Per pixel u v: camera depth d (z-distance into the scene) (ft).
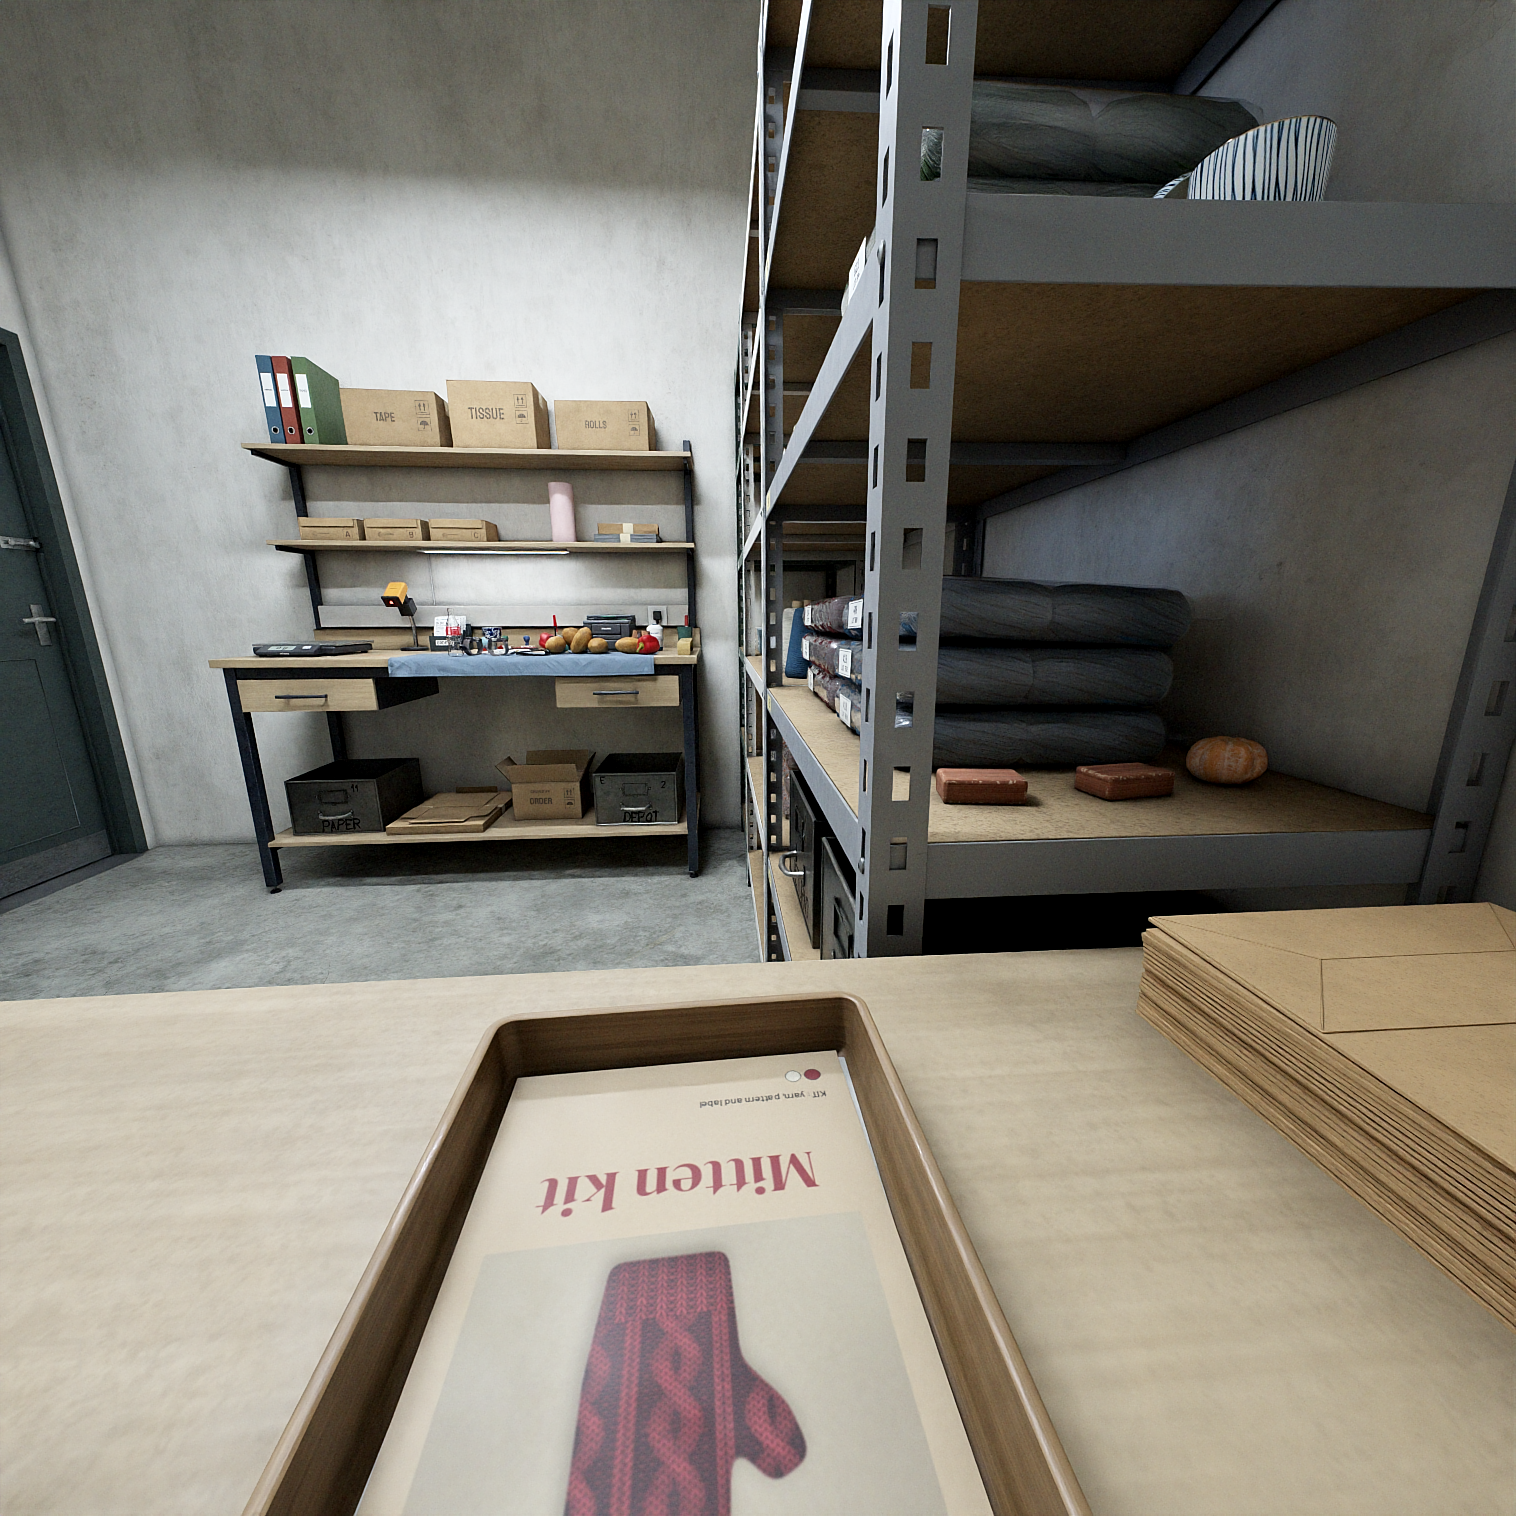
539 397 8.544
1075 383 2.068
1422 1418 0.597
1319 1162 0.856
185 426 8.797
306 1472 0.492
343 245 8.465
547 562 9.517
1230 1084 0.983
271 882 8.243
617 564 9.595
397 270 8.567
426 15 8.009
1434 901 1.589
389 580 9.415
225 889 8.429
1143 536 2.763
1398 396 1.749
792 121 2.544
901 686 1.369
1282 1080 0.900
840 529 5.629
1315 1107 0.856
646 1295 0.663
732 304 8.937
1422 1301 0.694
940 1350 0.624
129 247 8.316
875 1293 0.664
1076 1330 0.662
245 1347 0.655
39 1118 0.954
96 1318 0.686
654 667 7.998
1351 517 1.876
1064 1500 0.454
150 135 8.083
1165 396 2.208
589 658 7.786
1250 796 1.822
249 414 8.817
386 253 8.516
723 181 8.608
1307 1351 0.647
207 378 8.690
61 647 8.935
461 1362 0.608
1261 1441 0.578
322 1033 1.131
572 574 9.581
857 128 2.724
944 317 1.214
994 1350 0.551
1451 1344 0.655
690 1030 1.009
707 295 8.890
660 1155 0.831
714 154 8.534
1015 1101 0.963
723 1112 0.900
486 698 9.899
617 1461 0.538
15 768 8.350
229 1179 0.845
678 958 6.650
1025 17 2.241
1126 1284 0.706
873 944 1.505
